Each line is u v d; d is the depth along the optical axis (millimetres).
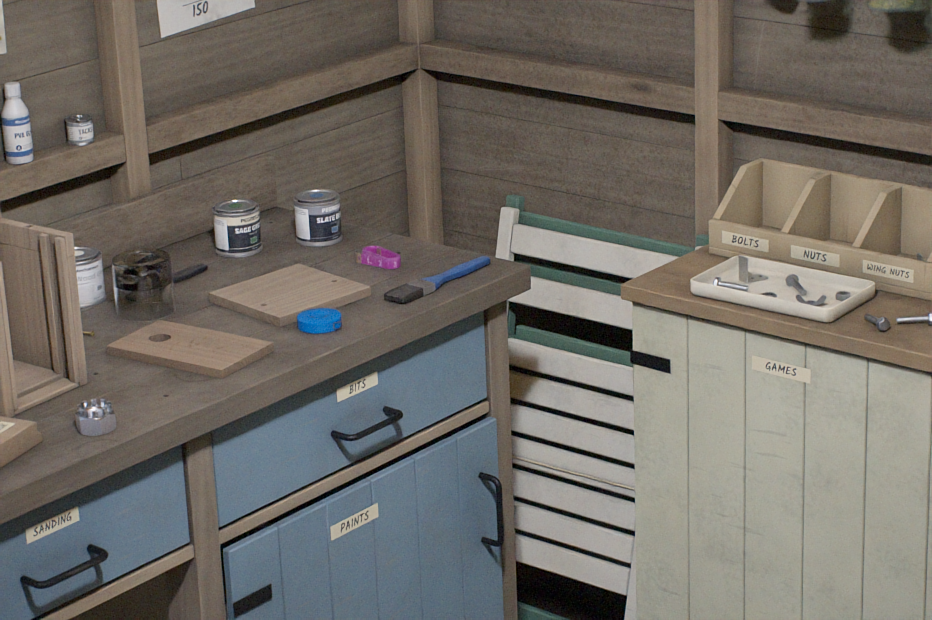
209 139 3771
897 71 3487
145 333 3245
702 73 3669
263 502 3187
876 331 3232
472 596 3576
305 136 3945
